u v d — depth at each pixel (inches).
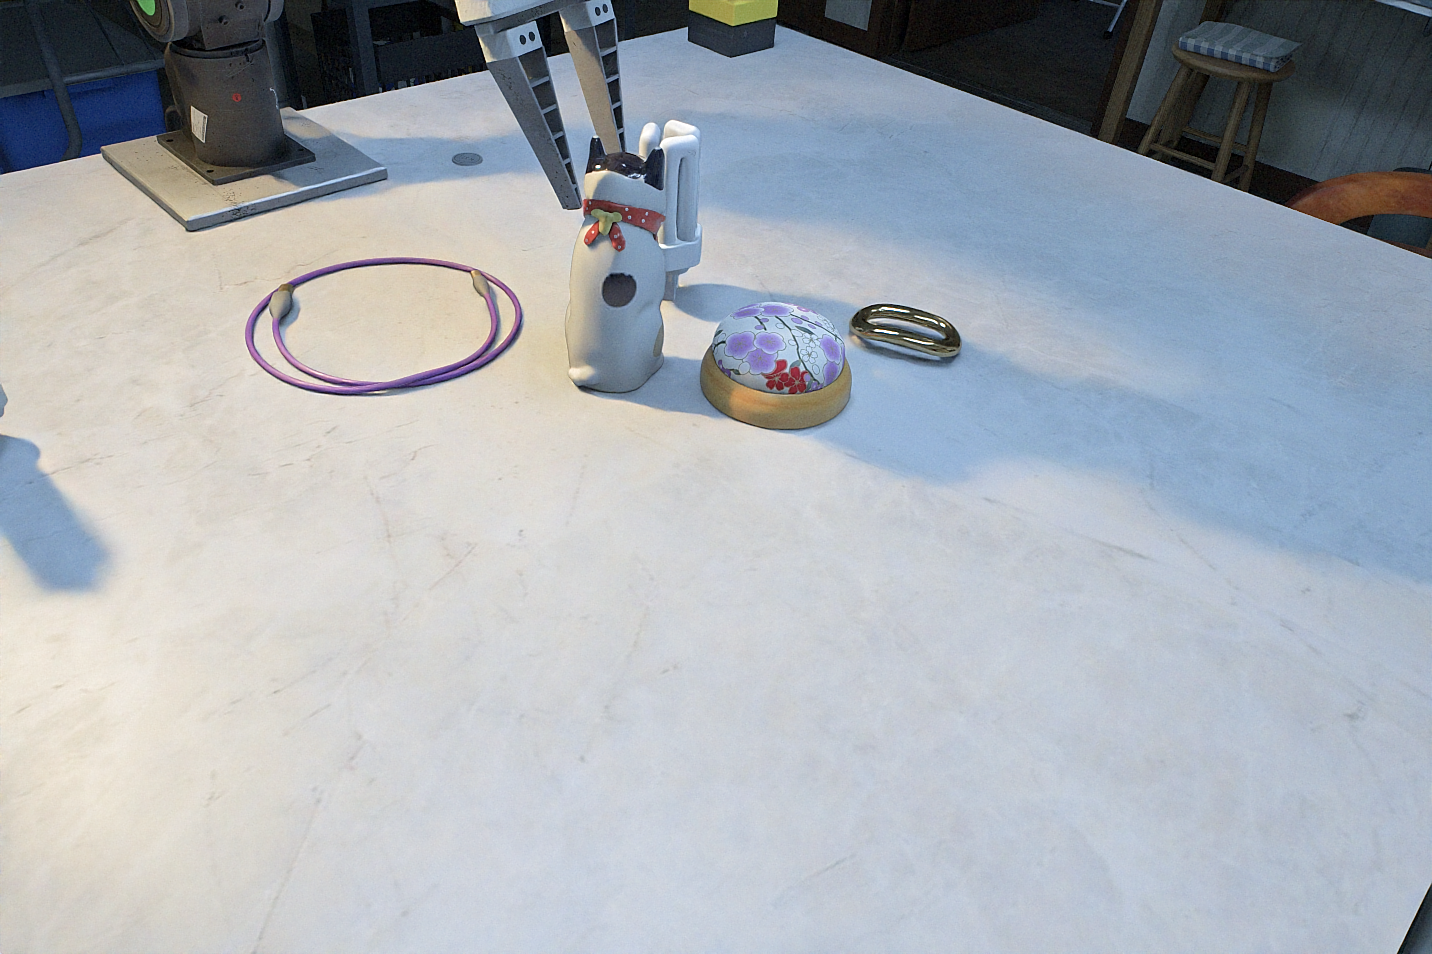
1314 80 117.95
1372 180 52.95
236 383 22.73
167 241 27.41
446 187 31.17
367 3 96.62
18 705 15.89
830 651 17.91
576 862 14.53
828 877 14.62
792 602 18.75
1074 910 14.50
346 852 14.40
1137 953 14.08
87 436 20.97
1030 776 16.19
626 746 16.09
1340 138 118.55
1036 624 18.76
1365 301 29.62
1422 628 19.38
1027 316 27.55
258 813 14.77
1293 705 17.70
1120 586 19.69
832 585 19.16
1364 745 17.13
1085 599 19.35
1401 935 14.56
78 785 14.91
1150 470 22.62
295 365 23.23
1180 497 21.95
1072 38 173.15
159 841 14.33
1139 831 15.56
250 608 17.73
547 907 13.99
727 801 15.46
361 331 24.70
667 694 16.93
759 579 19.15
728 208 31.42
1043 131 38.51
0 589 17.67
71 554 18.41
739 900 14.26
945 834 15.29
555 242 28.92
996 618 18.80
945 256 29.95
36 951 13.08
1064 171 35.62
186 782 15.07
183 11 26.63
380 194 30.49
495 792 15.30
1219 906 14.70
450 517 19.86
